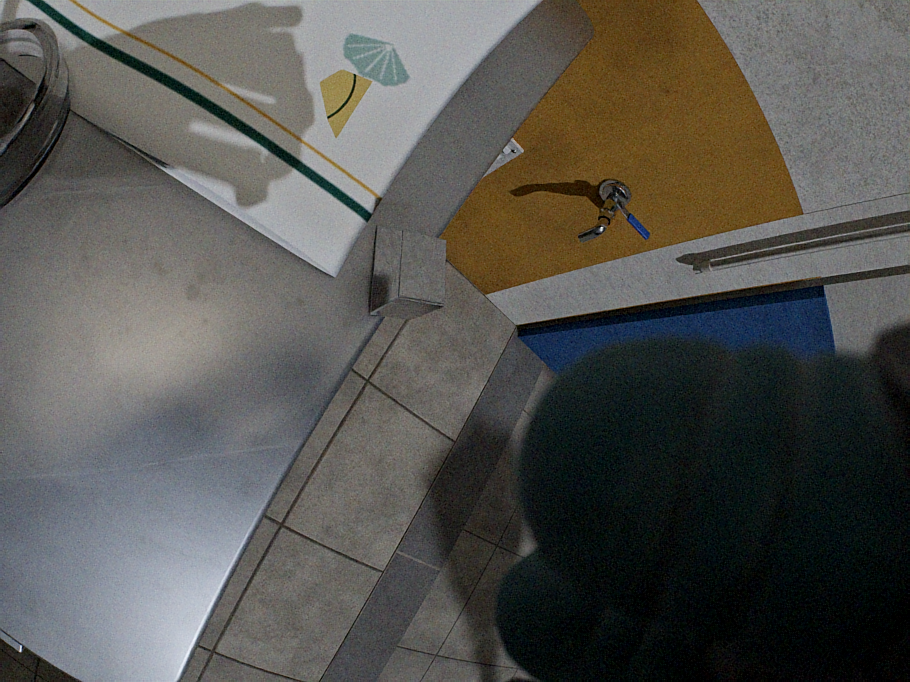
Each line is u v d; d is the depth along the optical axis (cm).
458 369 109.9
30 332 10.0
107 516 11.4
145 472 12.7
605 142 58.0
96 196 11.8
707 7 31.8
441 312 108.2
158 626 11.6
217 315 15.1
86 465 11.2
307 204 17.0
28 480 9.3
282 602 76.9
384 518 94.2
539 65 28.5
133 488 12.3
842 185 38.8
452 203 22.4
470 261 106.2
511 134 25.7
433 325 106.6
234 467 15.0
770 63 32.9
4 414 8.9
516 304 113.1
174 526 13.1
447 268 110.3
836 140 34.6
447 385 107.6
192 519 13.6
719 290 70.4
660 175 57.7
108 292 12.3
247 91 15.2
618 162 60.0
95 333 11.9
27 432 9.6
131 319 12.9
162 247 13.8
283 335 16.8
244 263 15.9
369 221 19.4
